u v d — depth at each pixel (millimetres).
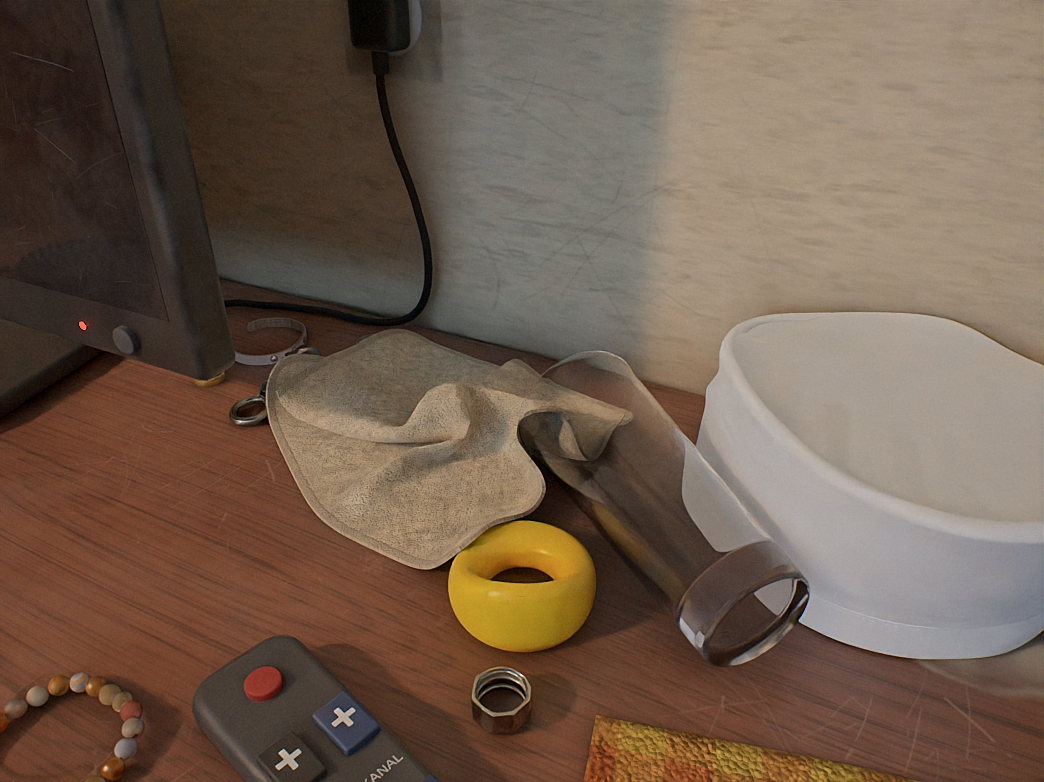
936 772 279
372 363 528
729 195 448
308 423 471
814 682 314
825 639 333
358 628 336
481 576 343
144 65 303
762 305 470
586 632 336
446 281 571
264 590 355
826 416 338
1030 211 382
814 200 428
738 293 473
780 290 460
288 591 355
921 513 275
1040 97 359
